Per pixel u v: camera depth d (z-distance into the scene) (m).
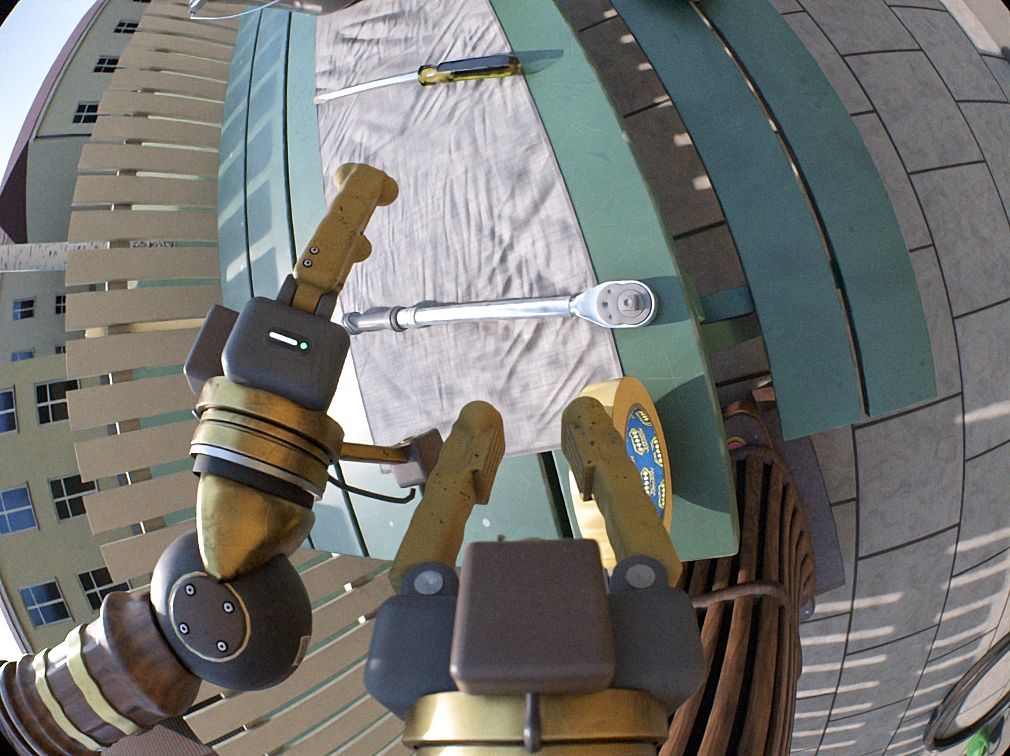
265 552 0.121
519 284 0.336
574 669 0.065
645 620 0.091
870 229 0.381
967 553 0.517
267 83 0.545
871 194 0.369
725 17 0.412
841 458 0.762
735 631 0.361
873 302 0.396
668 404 0.288
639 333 0.293
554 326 0.326
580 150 0.295
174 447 0.824
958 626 0.486
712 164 0.486
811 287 0.443
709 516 0.279
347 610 1.123
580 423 0.181
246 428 0.135
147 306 0.811
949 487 0.579
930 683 0.499
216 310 0.154
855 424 0.738
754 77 0.421
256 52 0.583
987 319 0.485
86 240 0.636
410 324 0.377
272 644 0.109
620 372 0.303
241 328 0.133
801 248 0.442
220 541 0.110
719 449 0.272
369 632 1.158
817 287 0.438
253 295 0.587
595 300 0.289
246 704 0.721
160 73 0.772
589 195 0.297
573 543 0.091
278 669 0.111
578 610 0.076
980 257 0.472
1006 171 0.325
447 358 0.383
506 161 0.328
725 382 0.905
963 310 0.533
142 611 0.094
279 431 0.141
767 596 0.401
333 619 1.071
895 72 0.486
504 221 0.336
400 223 0.395
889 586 0.672
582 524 0.205
